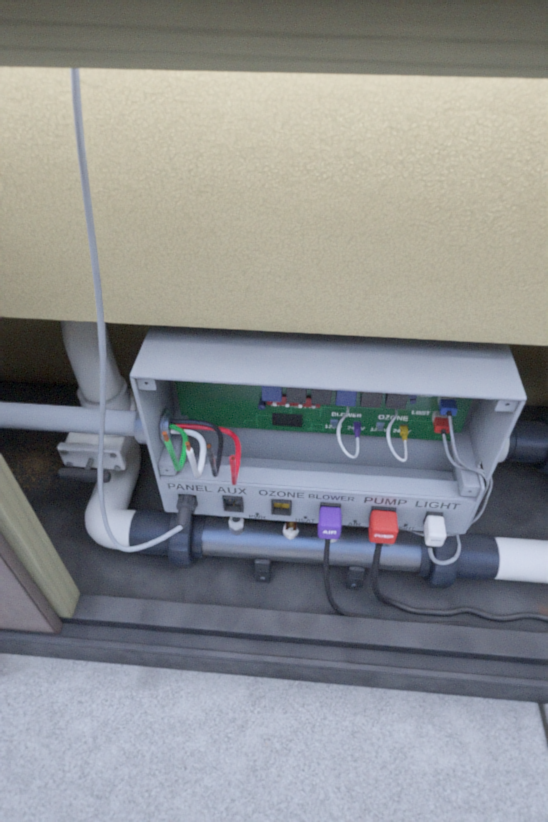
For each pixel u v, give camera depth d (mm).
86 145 421
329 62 260
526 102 370
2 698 782
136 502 956
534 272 479
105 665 813
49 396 1142
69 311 568
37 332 1080
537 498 960
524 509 944
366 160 411
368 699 780
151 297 542
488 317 525
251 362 576
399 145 400
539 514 937
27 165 439
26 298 558
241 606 824
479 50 252
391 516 678
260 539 801
